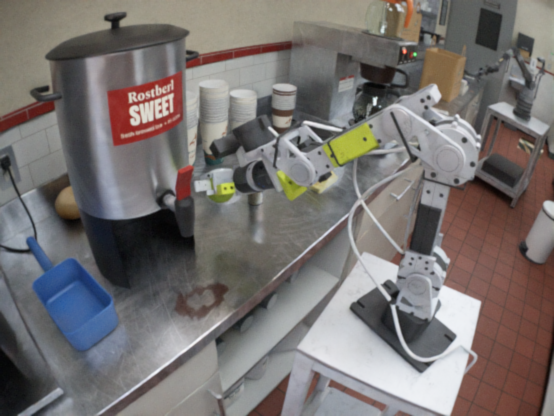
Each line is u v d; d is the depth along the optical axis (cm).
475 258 217.7
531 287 193.7
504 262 214.9
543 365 140.8
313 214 94.6
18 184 75.0
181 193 53.9
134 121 48.9
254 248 82.1
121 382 50.4
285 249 82.7
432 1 284.6
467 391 135.4
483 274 204.7
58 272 62.1
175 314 64.5
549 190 317.3
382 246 158.9
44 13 60.4
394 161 124.8
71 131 47.7
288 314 115.2
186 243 81.5
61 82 43.1
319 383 116.6
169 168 58.5
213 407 83.5
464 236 237.5
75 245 76.5
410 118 43.0
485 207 273.1
